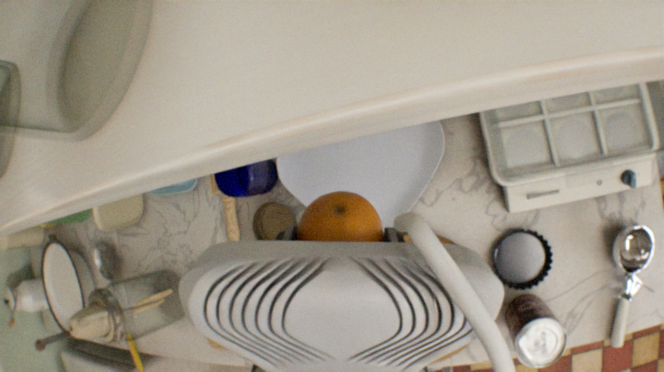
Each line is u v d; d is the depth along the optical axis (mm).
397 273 84
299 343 84
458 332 85
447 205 538
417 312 81
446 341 85
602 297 457
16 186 111
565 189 450
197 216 686
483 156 522
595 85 61
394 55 60
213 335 82
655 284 427
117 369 832
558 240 484
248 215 646
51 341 438
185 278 81
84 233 832
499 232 513
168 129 76
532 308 432
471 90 58
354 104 63
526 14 53
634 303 438
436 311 81
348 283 80
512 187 468
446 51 57
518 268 502
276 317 80
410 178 548
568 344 472
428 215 547
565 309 477
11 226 119
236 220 642
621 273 449
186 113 75
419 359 87
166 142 76
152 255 732
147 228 736
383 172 562
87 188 88
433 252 76
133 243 754
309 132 68
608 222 459
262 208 630
